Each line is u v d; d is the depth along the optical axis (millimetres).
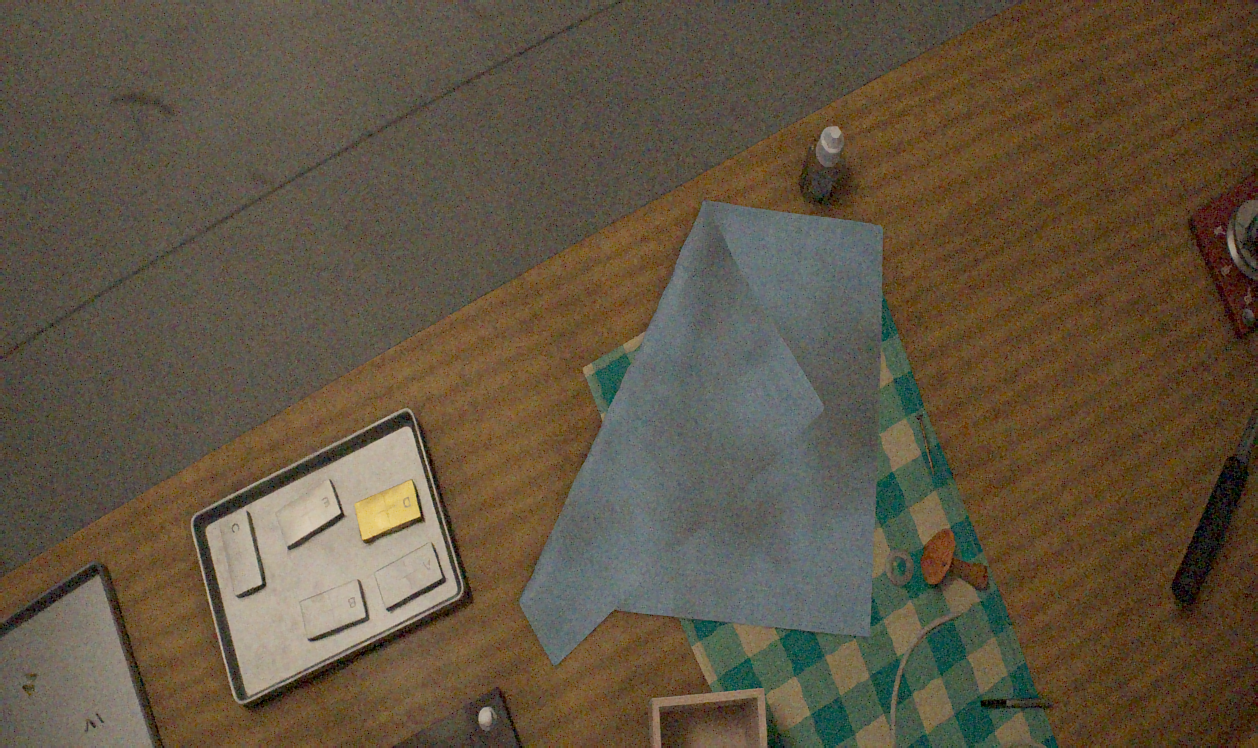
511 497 922
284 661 888
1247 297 950
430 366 945
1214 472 927
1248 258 939
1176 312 959
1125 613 901
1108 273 966
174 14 2024
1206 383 945
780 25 2019
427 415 936
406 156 1960
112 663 885
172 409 1862
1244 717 862
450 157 1960
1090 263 968
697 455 926
